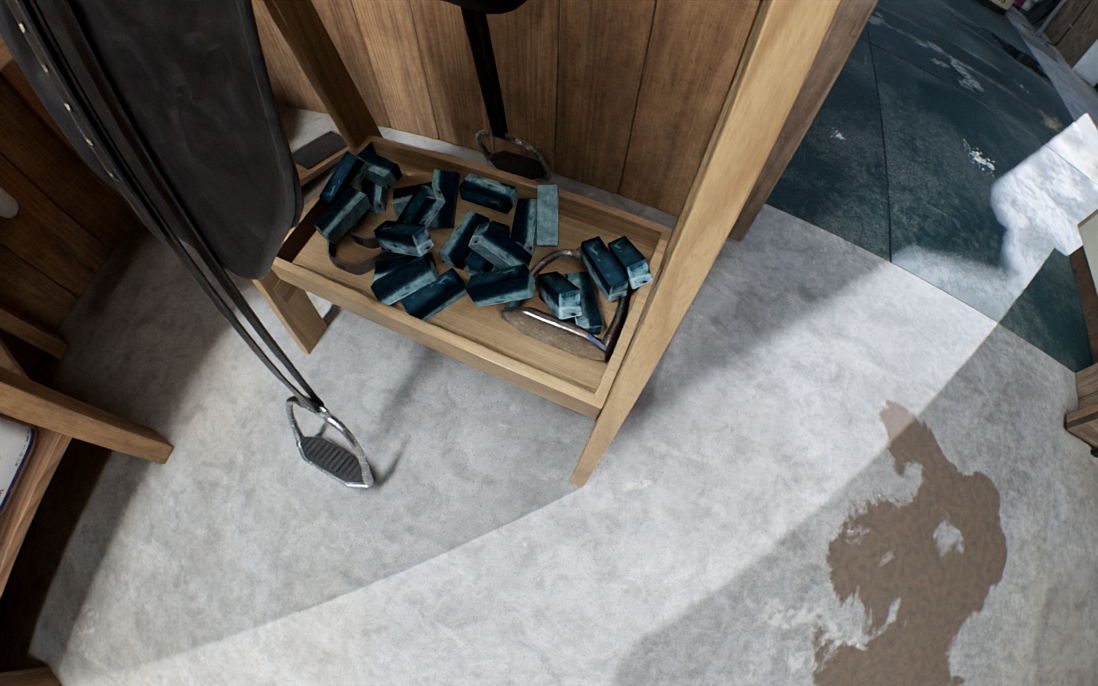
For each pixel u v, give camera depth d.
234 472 0.615
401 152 0.607
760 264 0.779
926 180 0.914
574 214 0.579
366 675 0.506
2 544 0.354
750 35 0.241
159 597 0.524
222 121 0.155
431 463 0.631
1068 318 0.756
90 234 0.728
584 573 0.572
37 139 0.531
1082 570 0.513
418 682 0.506
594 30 0.550
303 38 0.418
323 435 0.644
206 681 0.480
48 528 0.546
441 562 0.575
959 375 0.690
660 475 0.626
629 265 0.478
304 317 0.650
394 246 0.517
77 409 0.440
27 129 0.502
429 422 0.656
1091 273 0.753
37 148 0.538
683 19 0.483
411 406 0.665
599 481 0.623
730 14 0.449
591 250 0.515
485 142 0.854
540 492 0.617
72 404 0.441
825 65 0.445
